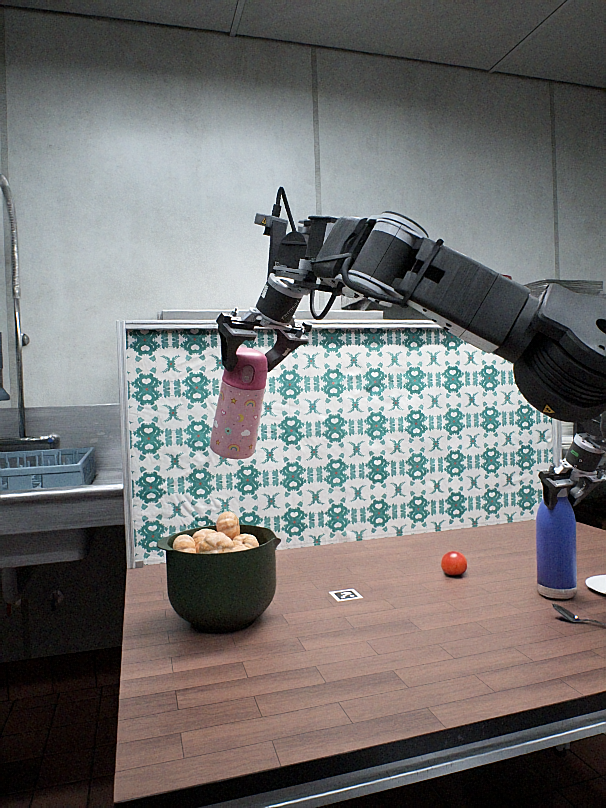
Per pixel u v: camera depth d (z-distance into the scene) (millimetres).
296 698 770
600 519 2243
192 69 2253
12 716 1999
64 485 1541
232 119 2300
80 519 1475
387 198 2495
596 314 538
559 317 523
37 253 2107
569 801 1507
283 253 784
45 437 2032
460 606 1067
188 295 2263
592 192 2801
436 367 1602
